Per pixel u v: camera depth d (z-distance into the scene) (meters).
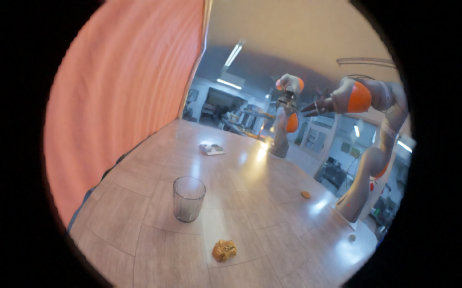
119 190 0.159
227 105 9.348
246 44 1.397
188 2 0.172
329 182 3.374
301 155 2.147
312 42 0.667
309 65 1.171
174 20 0.216
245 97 5.491
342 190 1.967
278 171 0.674
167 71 0.463
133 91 0.252
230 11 0.666
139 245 0.081
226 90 5.139
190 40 0.541
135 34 0.108
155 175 0.285
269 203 0.338
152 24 0.140
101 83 0.097
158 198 0.215
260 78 2.804
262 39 1.116
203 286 0.053
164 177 0.297
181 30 0.328
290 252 0.138
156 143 0.478
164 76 0.460
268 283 0.061
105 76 0.101
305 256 0.112
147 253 0.076
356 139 2.375
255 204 0.319
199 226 0.190
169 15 0.167
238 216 0.254
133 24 0.075
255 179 0.488
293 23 0.543
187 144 0.615
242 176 0.481
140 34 0.127
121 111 0.226
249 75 2.886
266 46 1.262
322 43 0.565
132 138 0.329
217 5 0.568
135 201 0.167
